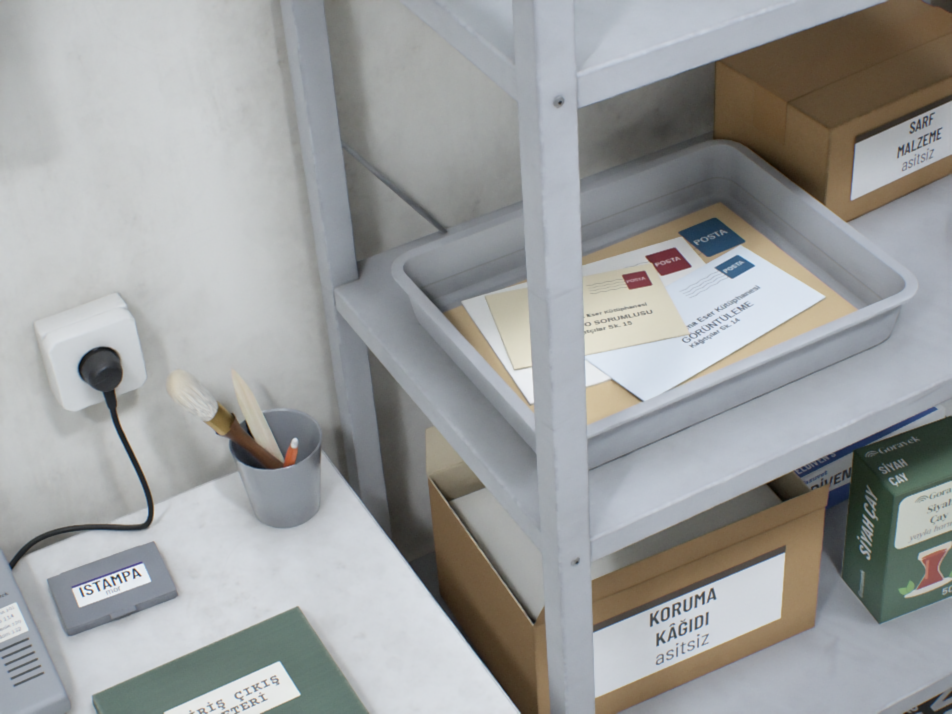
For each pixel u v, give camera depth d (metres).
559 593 1.445
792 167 1.725
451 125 1.746
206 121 1.606
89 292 1.643
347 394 1.793
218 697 1.553
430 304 1.581
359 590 1.675
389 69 1.674
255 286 1.734
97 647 1.639
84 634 1.653
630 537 1.451
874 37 1.775
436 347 1.629
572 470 1.367
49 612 1.677
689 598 1.772
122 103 1.553
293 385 1.827
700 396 1.495
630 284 1.657
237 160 1.645
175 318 1.707
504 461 1.505
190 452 1.807
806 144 1.692
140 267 1.656
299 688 1.556
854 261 1.625
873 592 1.888
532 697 1.767
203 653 1.594
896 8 1.820
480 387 1.561
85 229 1.604
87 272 1.630
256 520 1.757
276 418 1.753
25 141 1.527
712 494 1.474
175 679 1.572
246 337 1.763
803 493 1.821
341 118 1.677
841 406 1.532
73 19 1.488
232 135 1.627
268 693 1.553
